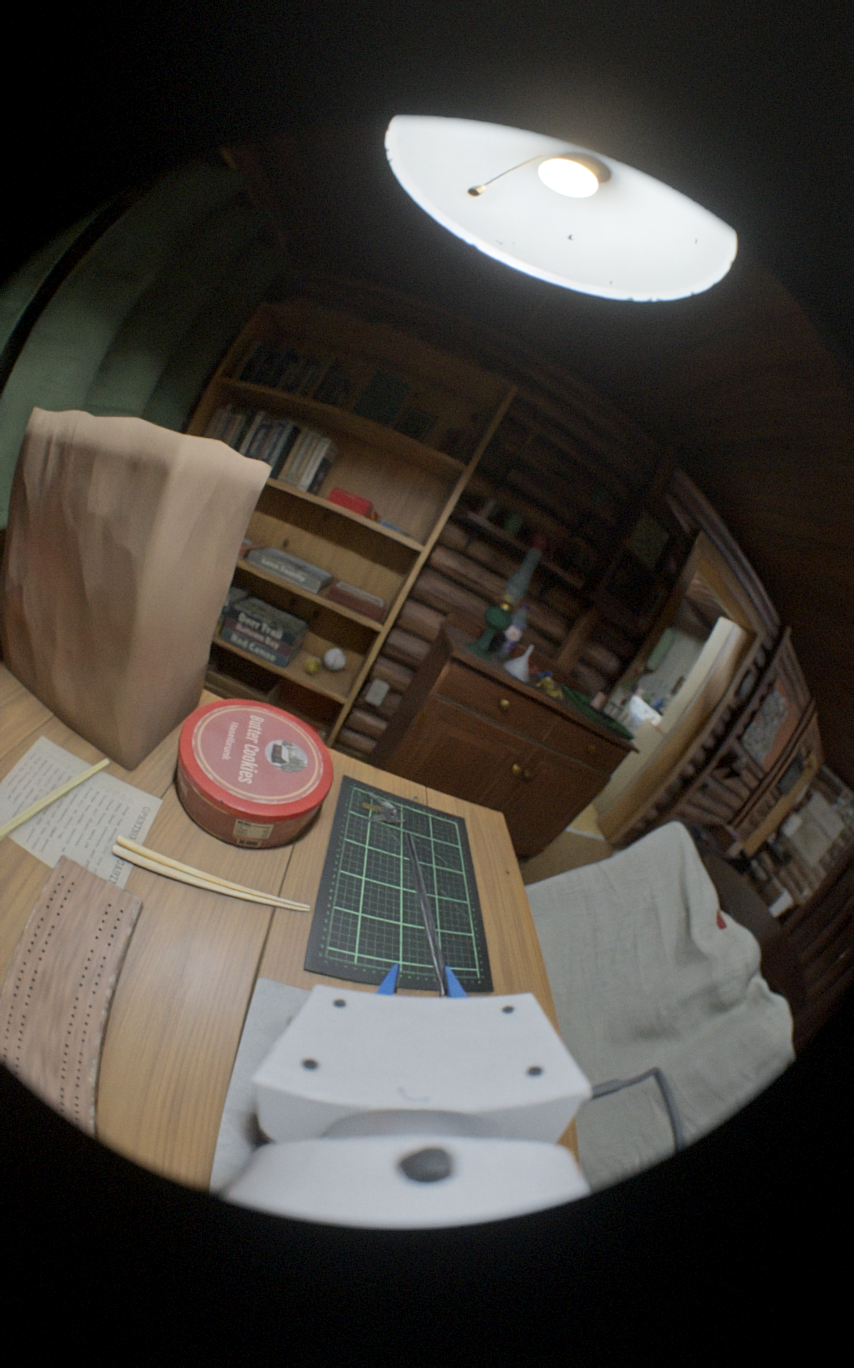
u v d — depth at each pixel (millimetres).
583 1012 392
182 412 774
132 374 473
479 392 990
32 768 215
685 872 454
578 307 590
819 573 701
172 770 349
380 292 877
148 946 170
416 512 1287
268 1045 142
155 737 350
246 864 302
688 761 1880
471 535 1315
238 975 193
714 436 743
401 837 439
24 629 240
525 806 1373
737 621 1566
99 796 256
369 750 1780
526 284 592
